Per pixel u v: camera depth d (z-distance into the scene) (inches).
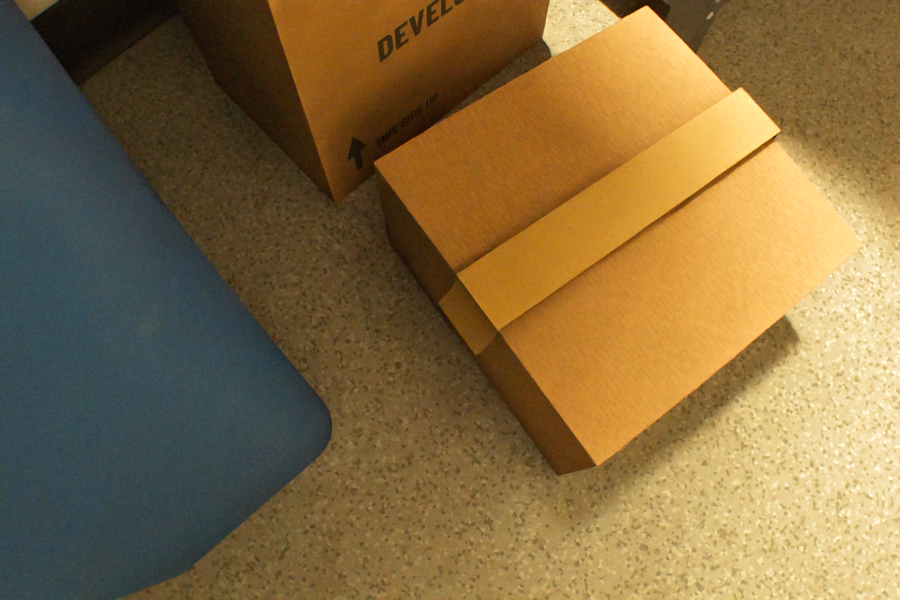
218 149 26.22
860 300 24.61
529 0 24.38
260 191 25.66
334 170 23.31
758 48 28.12
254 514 22.09
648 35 20.78
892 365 23.83
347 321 24.15
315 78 18.39
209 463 12.85
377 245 25.03
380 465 22.66
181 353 8.10
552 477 22.59
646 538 21.98
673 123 19.79
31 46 4.21
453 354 23.84
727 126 19.34
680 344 17.74
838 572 21.54
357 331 24.05
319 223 25.28
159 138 26.38
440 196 18.94
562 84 20.13
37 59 4.29
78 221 5.04
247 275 24.63
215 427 11.32
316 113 19.78
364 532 21.98
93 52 26.89
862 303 24.57
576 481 22.56
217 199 25.55
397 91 22.43
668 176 18.79
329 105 19.98
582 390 17.35
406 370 23.65
